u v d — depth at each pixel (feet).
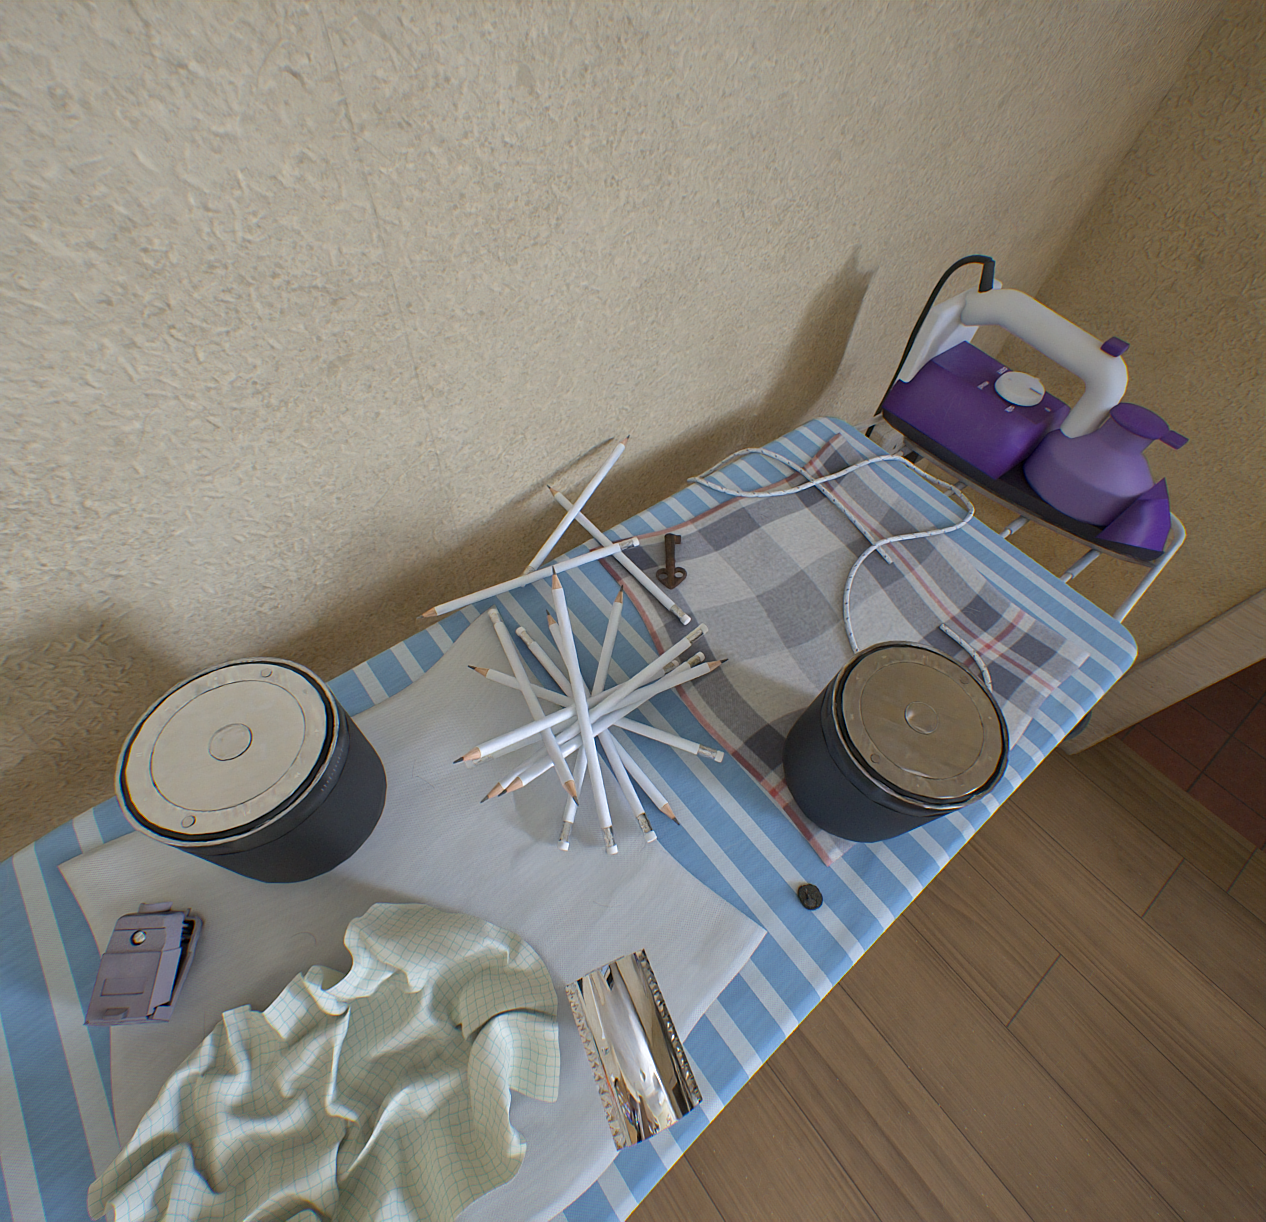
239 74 0.875
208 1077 1.036
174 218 0.933
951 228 2.364
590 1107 1.085
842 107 1.602
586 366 1.665
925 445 2.124
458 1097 1.071
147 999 1.052
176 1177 0.939
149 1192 0.924
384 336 1.253
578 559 1.684
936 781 1.076
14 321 0.907
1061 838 4.363
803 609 1.705
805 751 1.263
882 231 2.092
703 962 1.216
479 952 1.166
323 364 1.215
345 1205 0.990
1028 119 2.185
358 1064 1.087
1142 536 1.872
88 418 1.039
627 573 1.725
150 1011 1.050
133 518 1.195
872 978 3.797
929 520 1.933
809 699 1.556
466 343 1.383
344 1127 1.030
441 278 1.244
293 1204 0.952
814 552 1.821
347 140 0.996
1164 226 2.923
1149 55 2.410
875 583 1.775
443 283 1.254
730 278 1.779
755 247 1.755
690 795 1.404
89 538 1.172
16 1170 1.006
